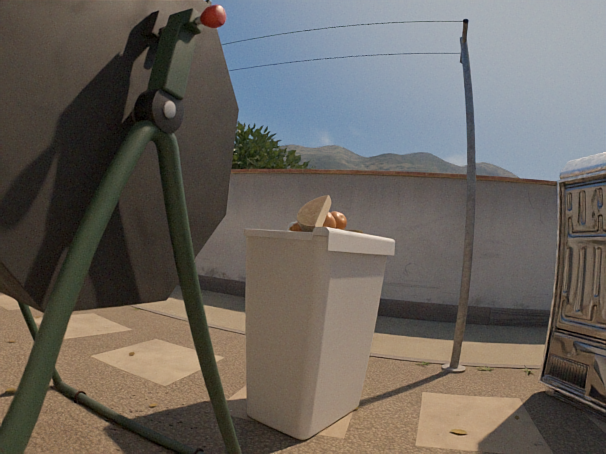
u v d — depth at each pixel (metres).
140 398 0.950
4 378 0.834
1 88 0.240
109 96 0.366
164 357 1.373
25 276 0.280
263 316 0.922
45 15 0.265
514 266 2.571
